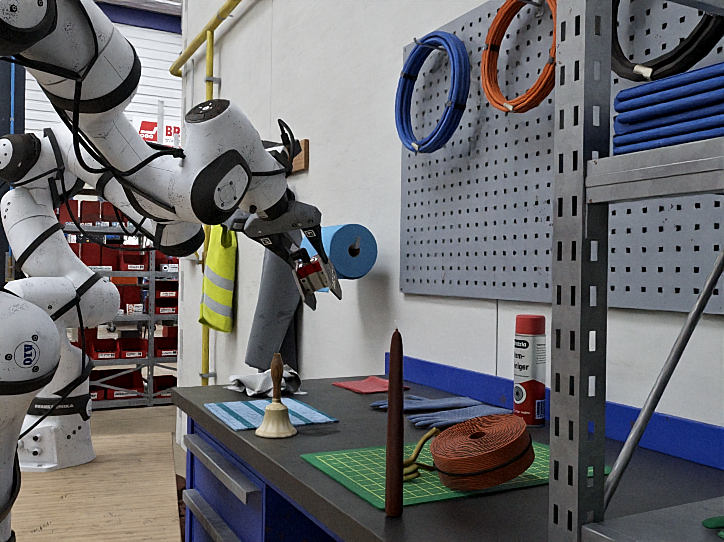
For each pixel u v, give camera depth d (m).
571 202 0.780
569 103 0.785
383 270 2.287
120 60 0.806
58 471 1.399
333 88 2.653
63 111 0.915
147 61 18.980
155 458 1.504
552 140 1.570
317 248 1.195
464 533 0.870
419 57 1.986
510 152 1.699
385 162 2.285
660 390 0.849
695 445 1.216
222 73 3.999
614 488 0.813
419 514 0.935
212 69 4.010
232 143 0.991
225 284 3.638
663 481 1.103
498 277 1.733
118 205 1.495
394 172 2.232
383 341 2.281
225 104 0.986
